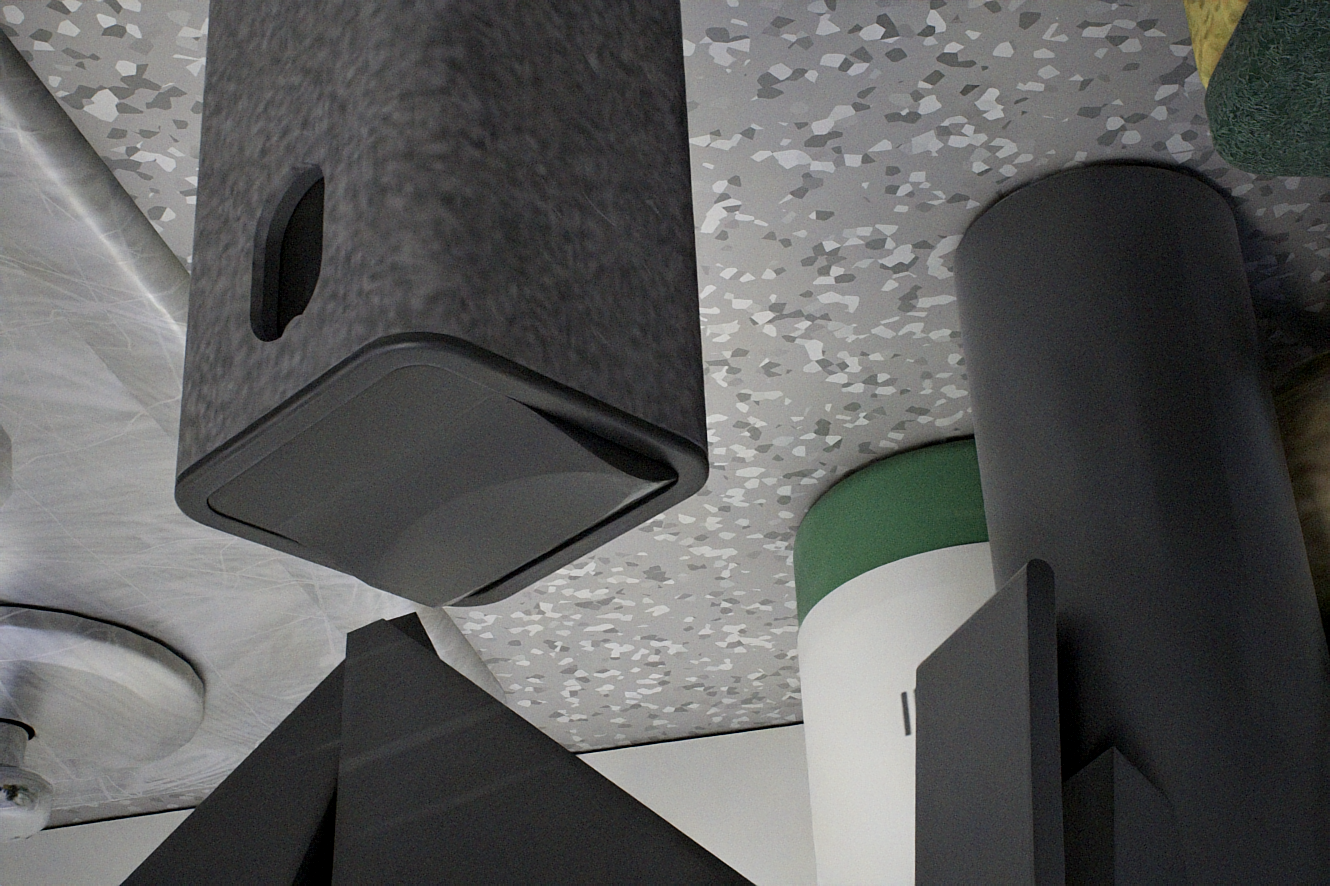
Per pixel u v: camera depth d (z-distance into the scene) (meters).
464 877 0.062
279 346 0.141
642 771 0.430
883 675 0.321
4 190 0.268
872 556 0.331
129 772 0.425
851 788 0.319
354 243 0.138
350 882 0.064
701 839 0.421
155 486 0.333
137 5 0.247
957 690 0.254
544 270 0.141
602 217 0.148
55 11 0.247
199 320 0.150
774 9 0.252
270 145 0.151
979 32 0.257
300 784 0.073
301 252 0.148
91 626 0.368
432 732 0.073
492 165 0.142
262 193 0.150
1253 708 0.240
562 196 0.146
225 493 0.146
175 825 0.448
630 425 0.141
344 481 0.145
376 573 0.154
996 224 0.281
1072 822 0.240
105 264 0.281
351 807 0.070
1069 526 0.256
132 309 0.290
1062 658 0.250
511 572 0.158
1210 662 0.243
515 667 0.401
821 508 0.344
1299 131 0.224
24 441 0.321
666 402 0.145
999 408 0.271
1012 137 0.274
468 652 0.392
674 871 0.057
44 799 0.379
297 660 0.388
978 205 0.286
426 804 0.067
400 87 0.142
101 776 0.415
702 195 0.281
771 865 0.415
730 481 0.345
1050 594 0.244
